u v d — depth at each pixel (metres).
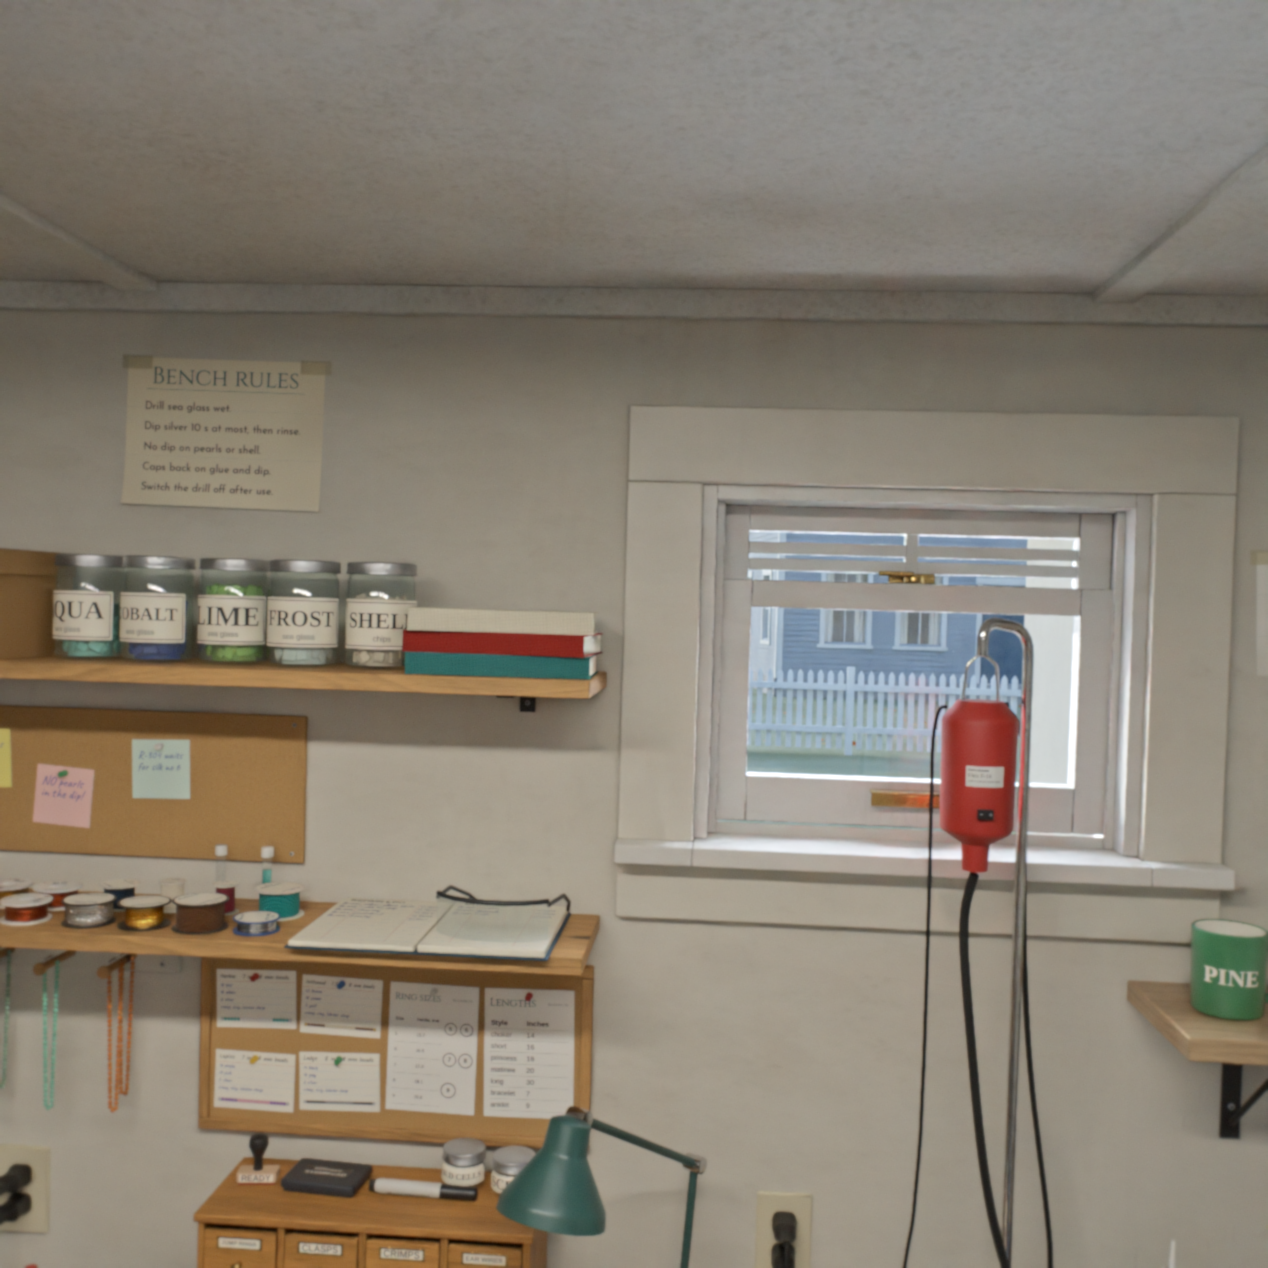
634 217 1.270
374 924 1.475
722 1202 1.588
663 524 1.555
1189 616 1.513
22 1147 1.647
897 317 1.529
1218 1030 1.362
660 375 1.569
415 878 1.605
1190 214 1.193
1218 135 1.010
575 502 1.580
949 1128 1.565
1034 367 1.537
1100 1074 1.551
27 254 1.480
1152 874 1.485
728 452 1.547
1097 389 1.532
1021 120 0.991
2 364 1.628
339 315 1.595
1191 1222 1.547
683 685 1.558
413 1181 1.514
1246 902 1.534
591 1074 1.595
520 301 1.561
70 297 1.601
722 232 1.312
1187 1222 1.548
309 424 1.601
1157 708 1.518
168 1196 1.638
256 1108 1.616
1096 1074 1.551
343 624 1.604
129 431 1.617
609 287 1.554
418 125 1.039
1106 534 1.620
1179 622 1.514
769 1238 1.578
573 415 1.578
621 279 1.515
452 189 1.199
